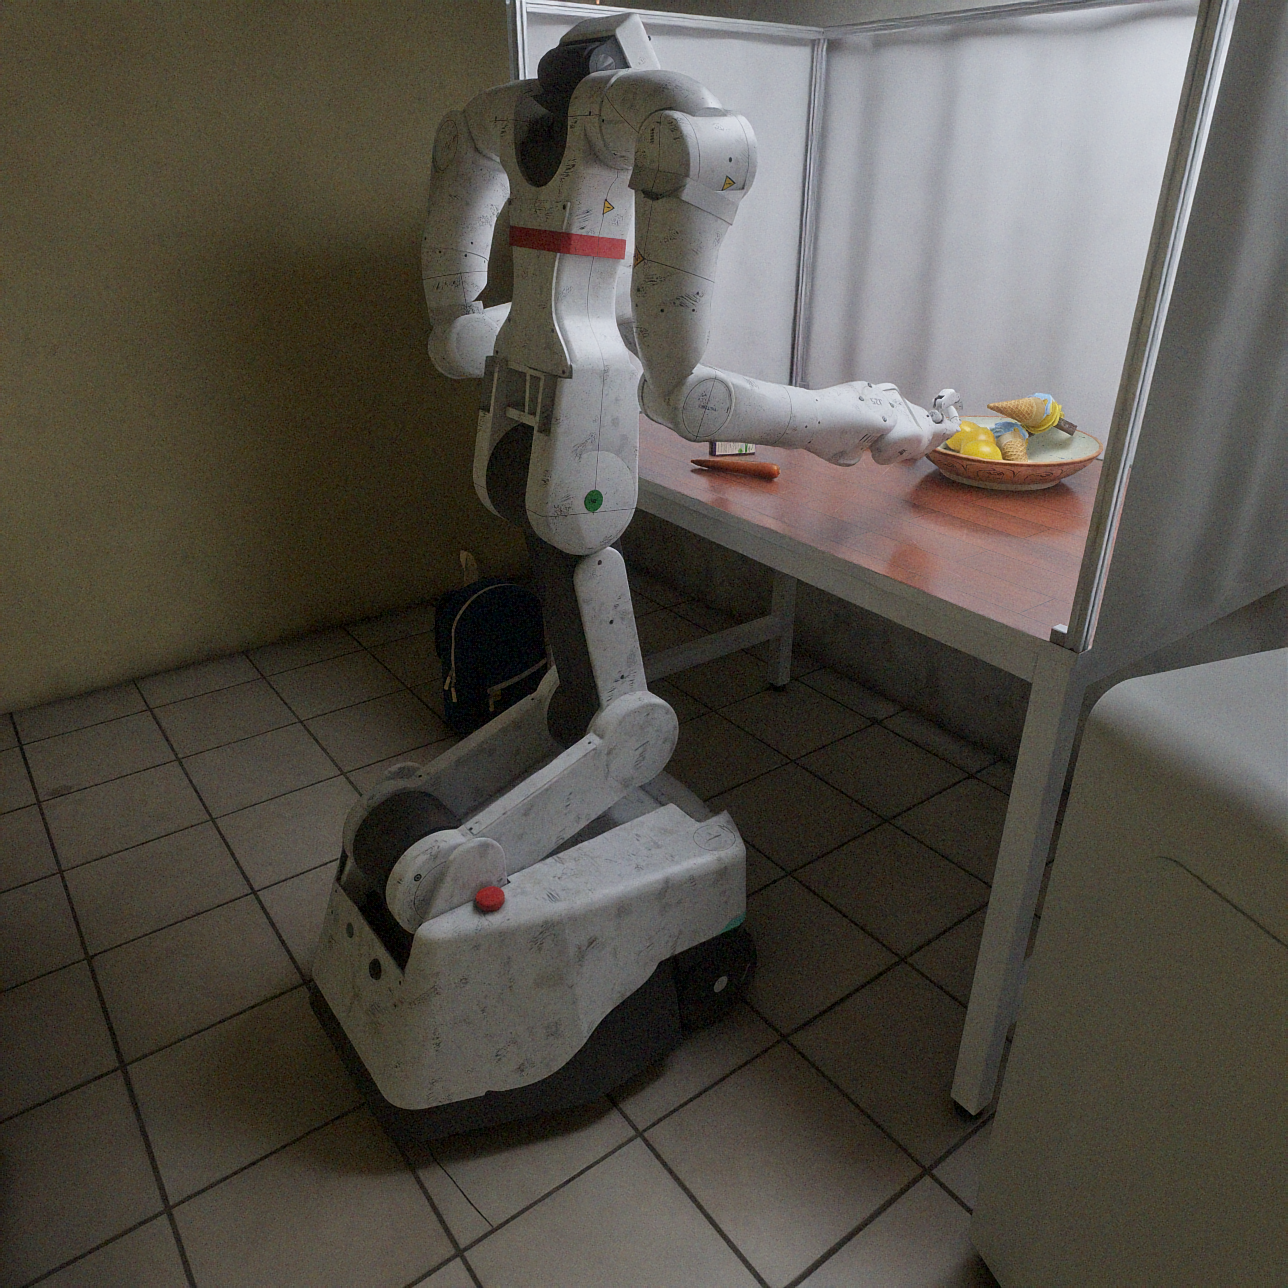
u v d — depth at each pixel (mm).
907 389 2156
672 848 1496
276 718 2569
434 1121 1402
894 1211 1375
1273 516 1272
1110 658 1198
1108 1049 979
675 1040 1546
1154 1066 922
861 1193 1399
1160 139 1606
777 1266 1307
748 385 1192
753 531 1524
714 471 1759
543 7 1691
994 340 1965
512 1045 1401
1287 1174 799
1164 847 876
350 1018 1494
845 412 1297
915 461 1820
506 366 1325
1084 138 1714
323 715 2584
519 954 1371
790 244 2243
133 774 2336
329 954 1558
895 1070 1587
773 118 2102
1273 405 1140
